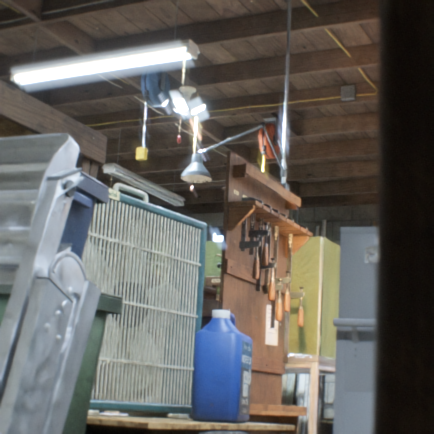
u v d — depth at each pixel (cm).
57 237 106.6
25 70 496.9
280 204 438.4
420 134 17.5
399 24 18.3
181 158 789.5
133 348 213.4
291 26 484.8
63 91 631.0
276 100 618.4
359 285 305.4
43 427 97.9
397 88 18.0
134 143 741.9
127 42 535.8
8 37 548.3
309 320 448.5
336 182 847.0
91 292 106.7
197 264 231.3
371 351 298.1
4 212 115.7
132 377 205.9
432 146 17.3
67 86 630.3
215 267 481.3
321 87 604.4
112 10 471.0
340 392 298.1
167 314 227.4
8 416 91.3
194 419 199.9
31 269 101.4
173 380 229.5
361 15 466.4
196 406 199.7
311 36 522.9
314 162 790.0
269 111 619.4
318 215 882.5
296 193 855.9
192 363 226.0
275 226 419.9
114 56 469.0
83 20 518.3
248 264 399.1
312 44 536.0
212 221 937.0
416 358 16.5
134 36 534.3
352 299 305.1
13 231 112.8
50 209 105.5
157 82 528.6
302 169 799.3
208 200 908.1
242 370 203.5
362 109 644.4
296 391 851.1
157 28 524.3
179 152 783.7
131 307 207.4
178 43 448.8
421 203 17.2
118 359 201.7
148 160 805.5
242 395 203.7
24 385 93.8
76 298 106.7
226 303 376.0
